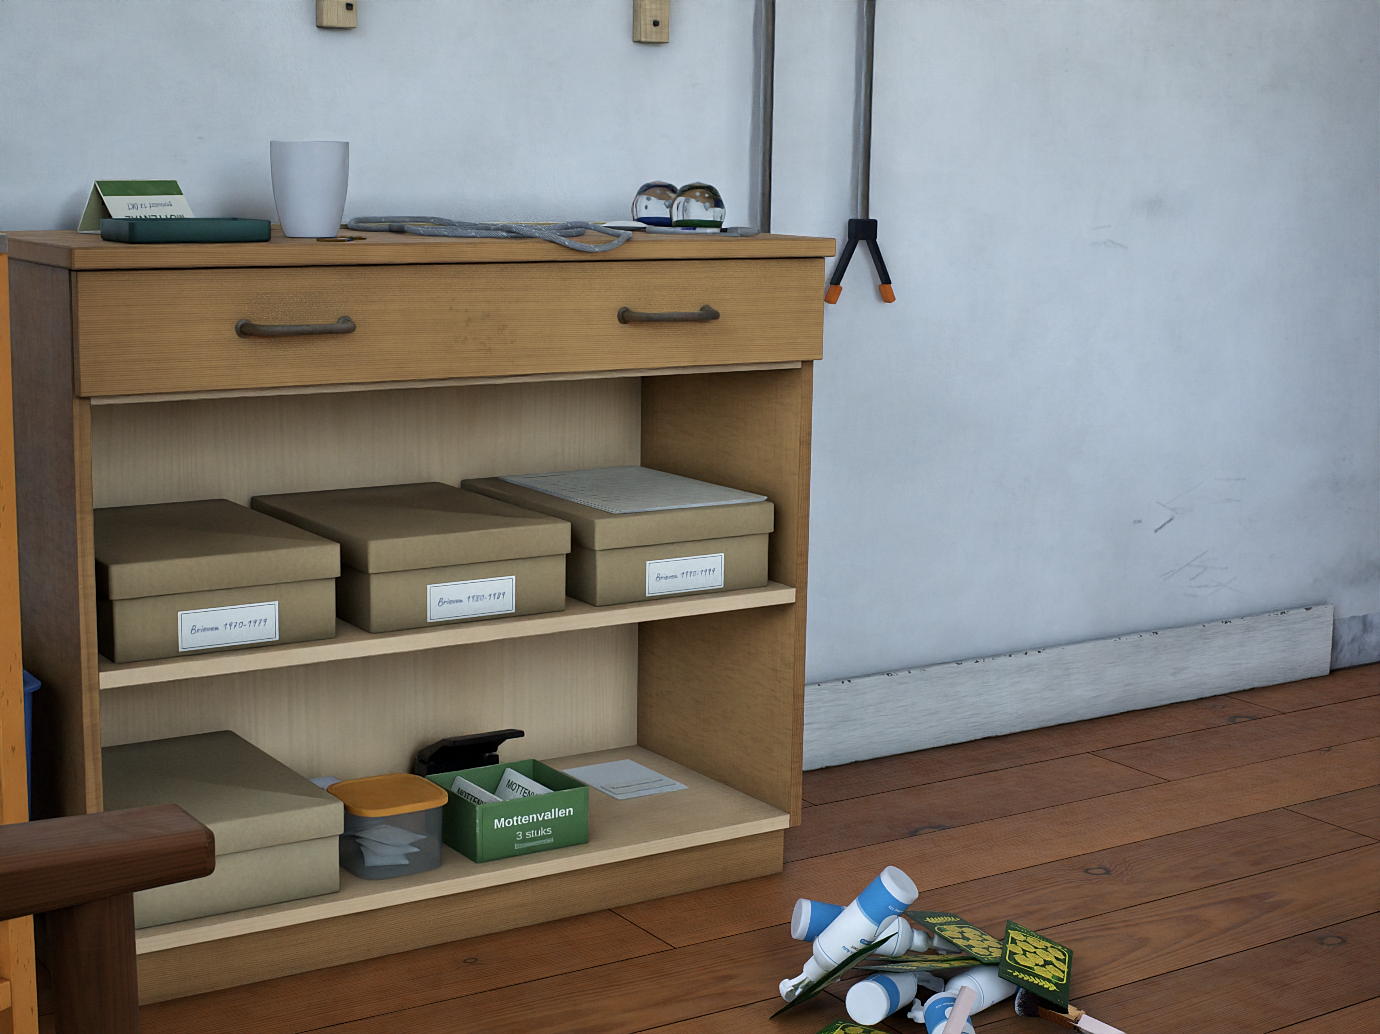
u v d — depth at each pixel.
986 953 2.240
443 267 2.216
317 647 2.223
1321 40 3.504
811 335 2.497
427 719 2.721
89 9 2.372
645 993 2.268
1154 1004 2.258
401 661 2.687
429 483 2.654
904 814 2.905
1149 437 3.415
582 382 2.774
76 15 2.365
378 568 2.270
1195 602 3.535
